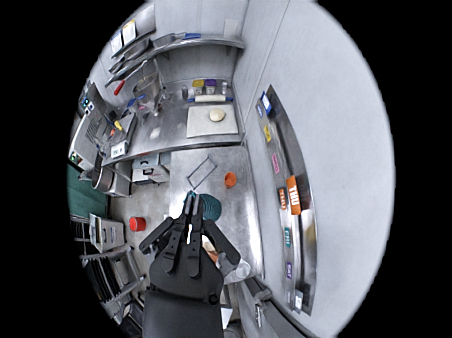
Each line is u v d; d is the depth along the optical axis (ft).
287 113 0.928
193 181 2.048
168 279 0.195
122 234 2.864
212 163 2.231
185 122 2.477
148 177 3.716
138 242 3.395
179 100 2.681
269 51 0.886
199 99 2.559
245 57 1.676
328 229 0.504
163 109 2.487
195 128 2.415
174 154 2.117
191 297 0.176
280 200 1.064
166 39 0.937
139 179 3.559
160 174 3.439
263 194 1.680
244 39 1.482
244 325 2.046
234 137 2.607
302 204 0.824
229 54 2.136
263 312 0.944
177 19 0.766
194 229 0.353
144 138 2.121
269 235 1.487
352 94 0.183
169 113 2.478
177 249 0.267
